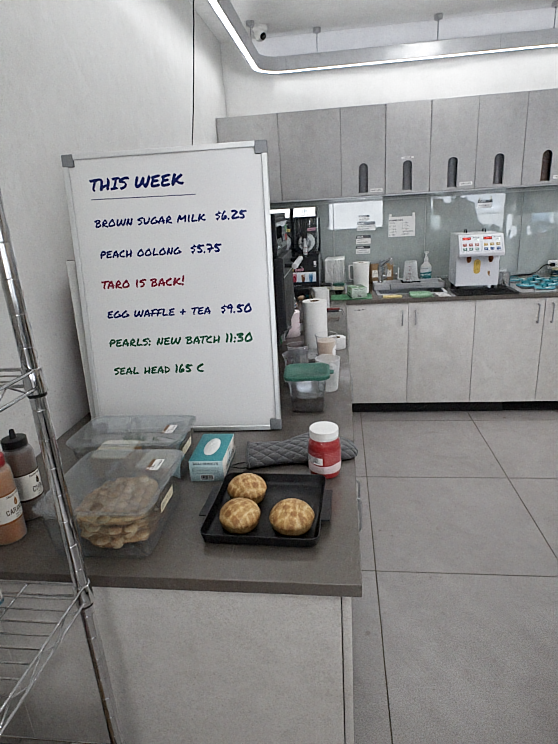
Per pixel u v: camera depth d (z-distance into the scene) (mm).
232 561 983
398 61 3735
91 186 1444
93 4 1886
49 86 1588
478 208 4068
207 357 1523
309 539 990
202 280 1474
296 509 1040
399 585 2121
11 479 1064
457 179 3638
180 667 1038
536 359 3543
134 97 2248
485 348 3561
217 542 1032
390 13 3516
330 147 3669
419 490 2803
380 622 1944
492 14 3646
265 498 1184
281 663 1001
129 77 2198
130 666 1054
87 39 1835
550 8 3594
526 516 2520
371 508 2666
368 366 3707
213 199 1423
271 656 998
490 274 3612
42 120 1547
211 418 1563
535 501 2637
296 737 1064
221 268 1462
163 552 1022
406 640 1855
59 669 1083
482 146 3550
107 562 1002
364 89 3899
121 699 1090
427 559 2264
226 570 959
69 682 1092
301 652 985
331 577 924
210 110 3575
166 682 1057
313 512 1064
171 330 1514
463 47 3614
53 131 1605
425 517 2563
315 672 998
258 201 1414
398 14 3545
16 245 1412
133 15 2255
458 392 3690
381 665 1761
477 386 3658
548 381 3584
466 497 2710
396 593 2079
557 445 3201
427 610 1984
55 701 1118
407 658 1782
